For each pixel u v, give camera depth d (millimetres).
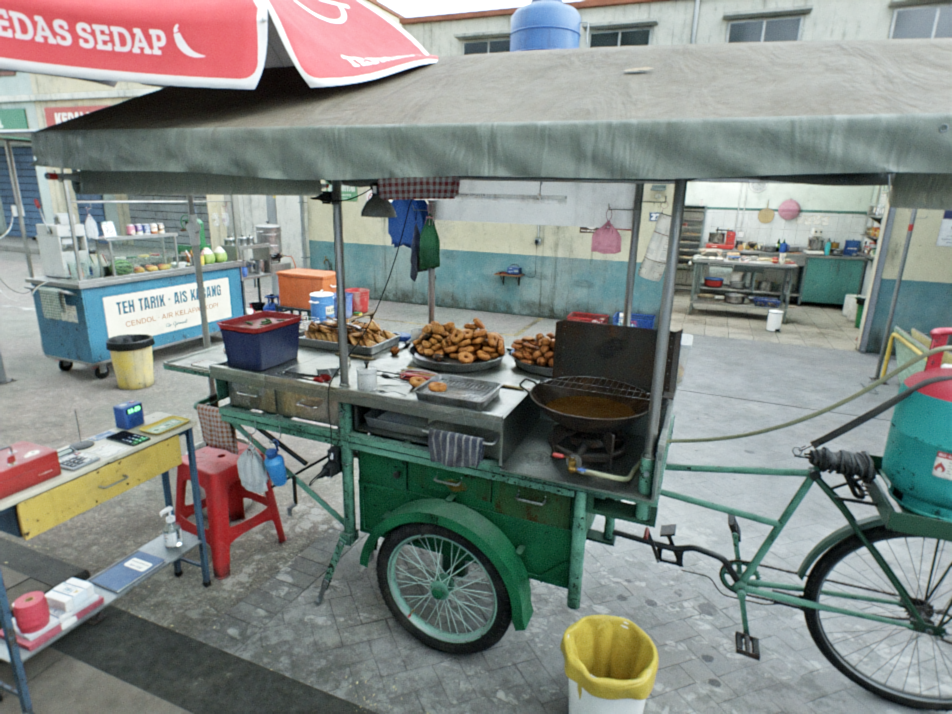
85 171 2055
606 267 7801
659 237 2328
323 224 9355
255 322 2490
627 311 2458
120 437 2181
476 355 2492
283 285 7072
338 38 1939
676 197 1590
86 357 5086
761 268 8272
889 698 2065
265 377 2279
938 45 1508
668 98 1332
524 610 2029
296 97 1828
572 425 1928
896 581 2025
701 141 1153
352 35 2038
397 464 2232
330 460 2279
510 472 1963
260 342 2326
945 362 4751
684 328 7886
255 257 7158
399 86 1821
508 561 2008
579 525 1944
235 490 3039
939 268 6420
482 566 2061
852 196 9588
